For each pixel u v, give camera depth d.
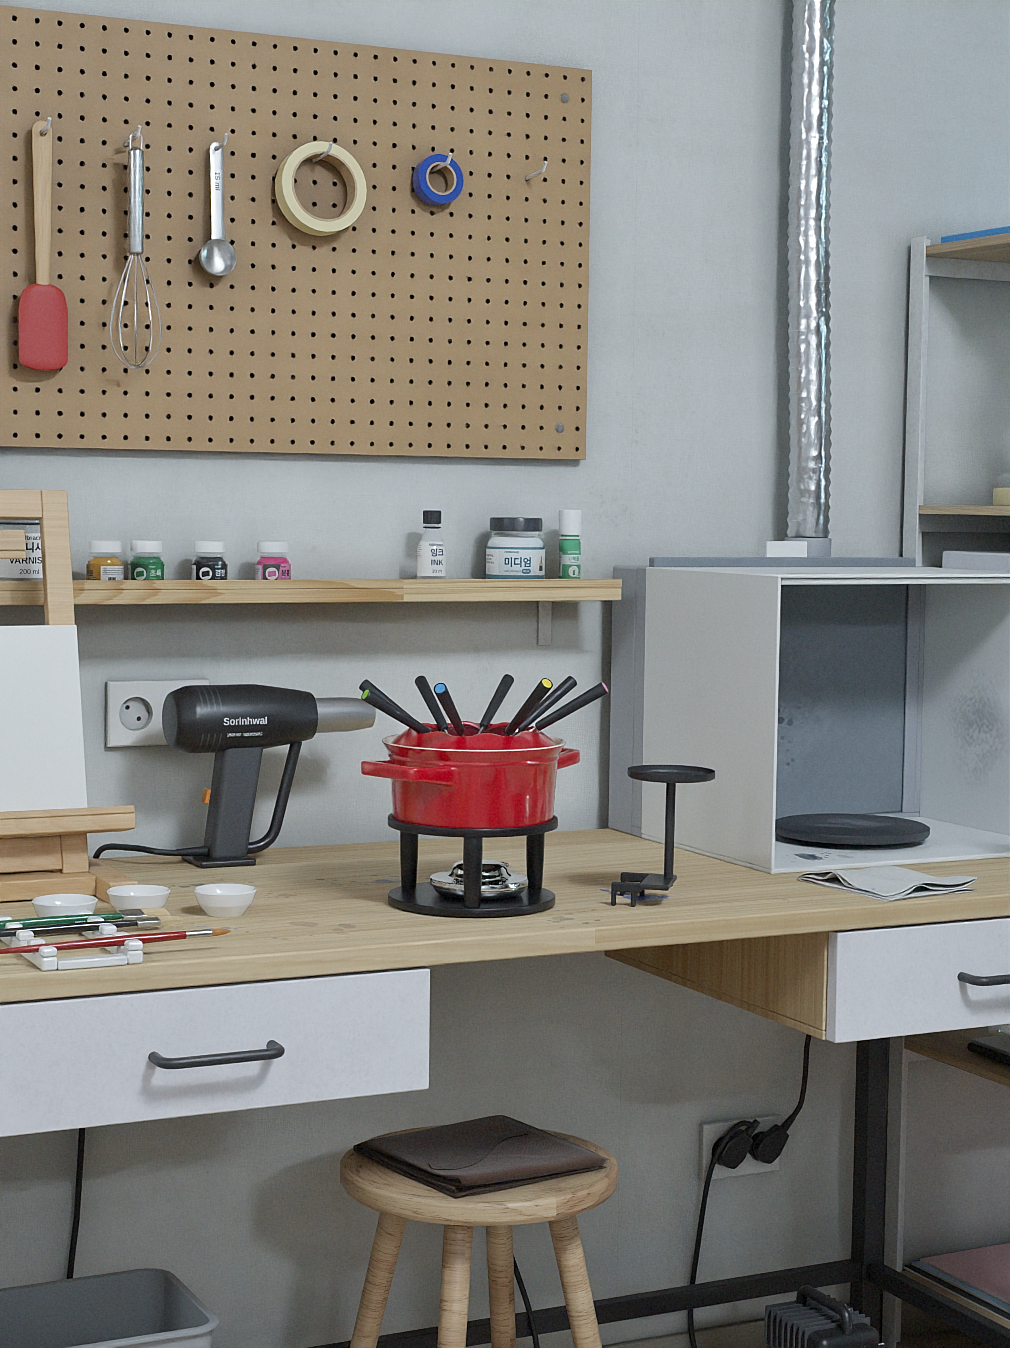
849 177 2.978
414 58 2.675
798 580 2.565
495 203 2.735
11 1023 1.940
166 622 2.609
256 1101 2.045
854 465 3.014
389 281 2.681
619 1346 2.940
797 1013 2.382
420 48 2.697
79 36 2.498
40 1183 2.590
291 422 2.659
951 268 3.028
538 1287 2.890
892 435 3.038
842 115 2.967
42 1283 2.376
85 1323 2.393
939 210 3.046
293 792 2.693
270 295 2.617
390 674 2.738
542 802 2.255
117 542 2.485
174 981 2.001
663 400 2.878
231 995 2.027
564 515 2.758
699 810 2.646
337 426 2.665
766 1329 2.777
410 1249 2.805
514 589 2.675
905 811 2.944
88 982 1.966
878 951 2.339
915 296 3.004
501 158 2.734
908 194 3.022
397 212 2.680
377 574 2.721
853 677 2.899
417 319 2.701
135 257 2.499
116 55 2.518
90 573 2.480
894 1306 3.091
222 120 2.577
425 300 2.704
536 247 2.764
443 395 2.723
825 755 2.889
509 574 2.705
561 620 2.836
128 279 2.542
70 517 2.550
